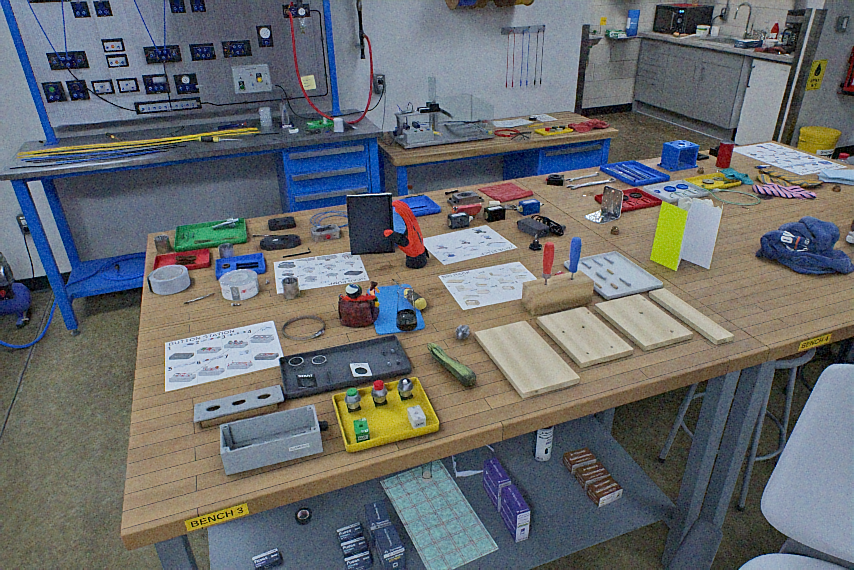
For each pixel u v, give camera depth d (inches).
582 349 58.88
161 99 129.44
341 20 141.43
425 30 149.48
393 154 138.05
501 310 66.65
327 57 137.72
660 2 272.39
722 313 65.39
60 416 105.47
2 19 118.90
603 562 78.82
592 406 53.71
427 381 55.90
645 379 55.66
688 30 259.93
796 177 99.98
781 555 54.08
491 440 50.92
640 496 77.73
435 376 56.54
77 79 117.18
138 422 51.62
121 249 147.13
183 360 59.36
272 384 55.87
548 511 75.89
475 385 55.28
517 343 59.95
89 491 90.61
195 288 72.12
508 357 57.92
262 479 45.82
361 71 148.41
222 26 127.31
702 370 57.20
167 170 142.68
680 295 68.89
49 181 129.91
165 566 46.09
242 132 131.34
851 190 97.13
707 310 65.98
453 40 153.14
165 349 61.06
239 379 56.61
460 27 152.27
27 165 113.02
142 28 122.64
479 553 70.60
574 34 164.38
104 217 142.39
